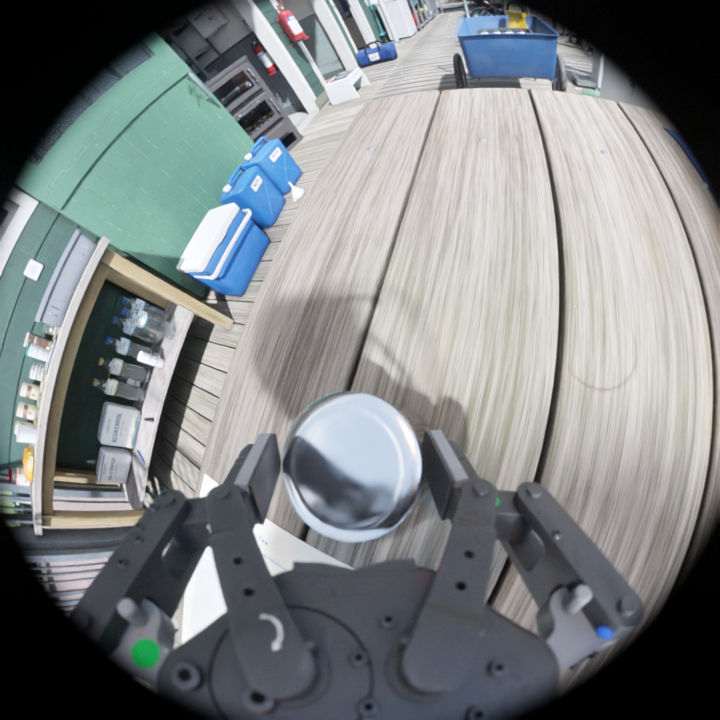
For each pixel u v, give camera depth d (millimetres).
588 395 139
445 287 201
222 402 259
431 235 220
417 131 279
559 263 183
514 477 145
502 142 223
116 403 1125
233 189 1327
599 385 137
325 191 300
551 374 154
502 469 150
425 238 221
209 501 70
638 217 145
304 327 243
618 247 150
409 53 2141
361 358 212
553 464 137
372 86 1966
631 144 156
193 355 1530
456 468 90
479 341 179
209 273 1235
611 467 120
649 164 143
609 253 153
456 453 105
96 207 854
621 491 112
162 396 1159
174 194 1246
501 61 809
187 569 60
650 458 108
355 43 2784
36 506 487
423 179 245
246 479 83
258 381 246
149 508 61
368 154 296
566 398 145
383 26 2479
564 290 166
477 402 169
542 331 163
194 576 212
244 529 57
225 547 50
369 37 2387
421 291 208
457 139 248
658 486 99
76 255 639
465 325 187
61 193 645
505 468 149
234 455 233
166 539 54
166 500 64
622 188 155
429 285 207
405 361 197
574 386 145
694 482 84
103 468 990
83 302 705
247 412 241
